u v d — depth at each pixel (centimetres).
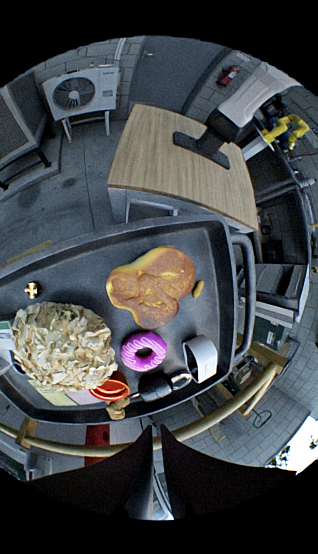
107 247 19.8
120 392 21.4
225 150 23.1
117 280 16.2
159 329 24.2
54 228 79.2
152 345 20.5
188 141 18.7
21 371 14.1
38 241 75.9
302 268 57.9
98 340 13.8
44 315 11.8
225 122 9.1
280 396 93.4
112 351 18.3
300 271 57.4
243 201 26.1
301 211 53.8
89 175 80.3
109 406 19.0
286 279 84.1
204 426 16.4
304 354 80.3
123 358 19.5
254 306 25.2
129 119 14.7
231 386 149.5
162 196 21.9
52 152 56.7
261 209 117.6
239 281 125.5
